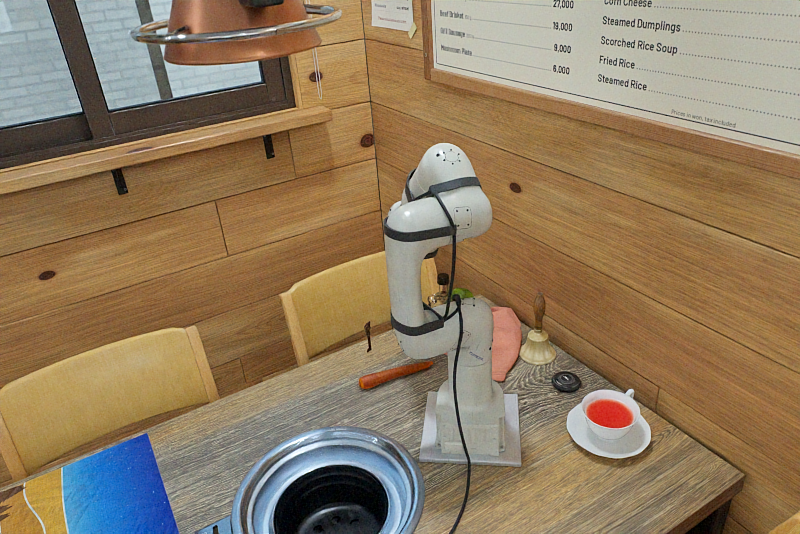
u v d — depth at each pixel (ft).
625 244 3.695
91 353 4.191
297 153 5.832
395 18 5.147
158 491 3.590
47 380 4.058
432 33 4.677
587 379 4.180
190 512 3.443
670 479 3.398
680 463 3.490
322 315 4.950
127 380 4.311
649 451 3.585
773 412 3.165
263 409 4.156
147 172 5.186
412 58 5.119
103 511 3.491
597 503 3.295
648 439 3.587
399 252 2.977
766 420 3.216
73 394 4.153
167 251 5.541
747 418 3.316
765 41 2.592
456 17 4.362
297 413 4.096
